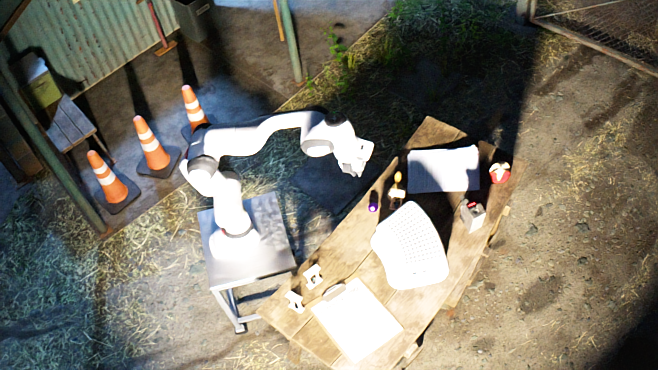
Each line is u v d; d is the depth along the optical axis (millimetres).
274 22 4498
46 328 2582
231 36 4502
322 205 2889
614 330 1447
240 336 2325
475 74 3326
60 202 3436
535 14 3575
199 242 2912
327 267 1771
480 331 1888
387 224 1716
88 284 2815
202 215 2302
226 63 4226
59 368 2332
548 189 2380
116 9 4341
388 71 3636
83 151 3808
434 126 2161
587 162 2383
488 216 1692
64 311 2672
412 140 2142
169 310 2560
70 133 3354
